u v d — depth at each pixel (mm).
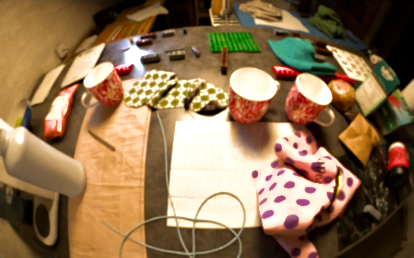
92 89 278
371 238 800
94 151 302
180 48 450
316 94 306
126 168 288
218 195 269
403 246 525
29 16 233
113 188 268
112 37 815
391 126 275
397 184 210
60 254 179
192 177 283
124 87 386
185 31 496
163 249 223
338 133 323
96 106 361
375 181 258
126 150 305
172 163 295
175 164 294
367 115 343
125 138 317
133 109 351
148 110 349
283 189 198
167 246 226
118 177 278
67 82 400
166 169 287
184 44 463
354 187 201
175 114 344
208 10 1586
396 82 199
